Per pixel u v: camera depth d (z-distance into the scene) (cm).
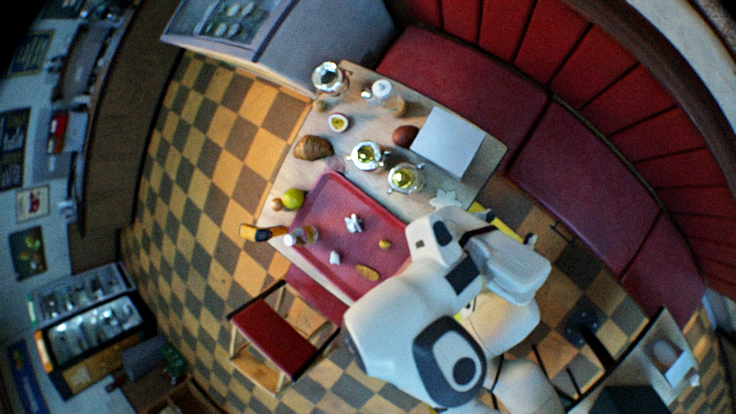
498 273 32.4
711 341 92.9
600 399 67.7
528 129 83.9
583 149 78.2
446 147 52.8
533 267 31.7
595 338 114.2
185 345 262.9
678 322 74.8
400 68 90.3
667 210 74.1
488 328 46.6
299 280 126.0
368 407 195.4
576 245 126.7
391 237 78.4
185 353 268.8
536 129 82.8
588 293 129.8
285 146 161.6
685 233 64.3
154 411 210.9
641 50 26.3
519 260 32.9
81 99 100.4
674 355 46.5
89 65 88.5
